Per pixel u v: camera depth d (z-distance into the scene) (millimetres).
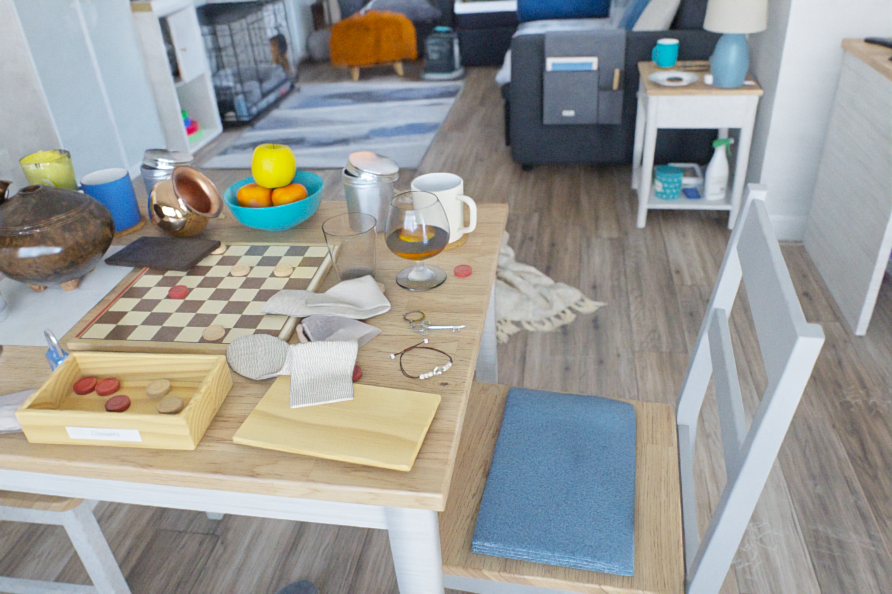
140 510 1654
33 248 973
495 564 940
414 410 757
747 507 776
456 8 5006
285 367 808
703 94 2466
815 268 2433
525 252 2661
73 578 1495
